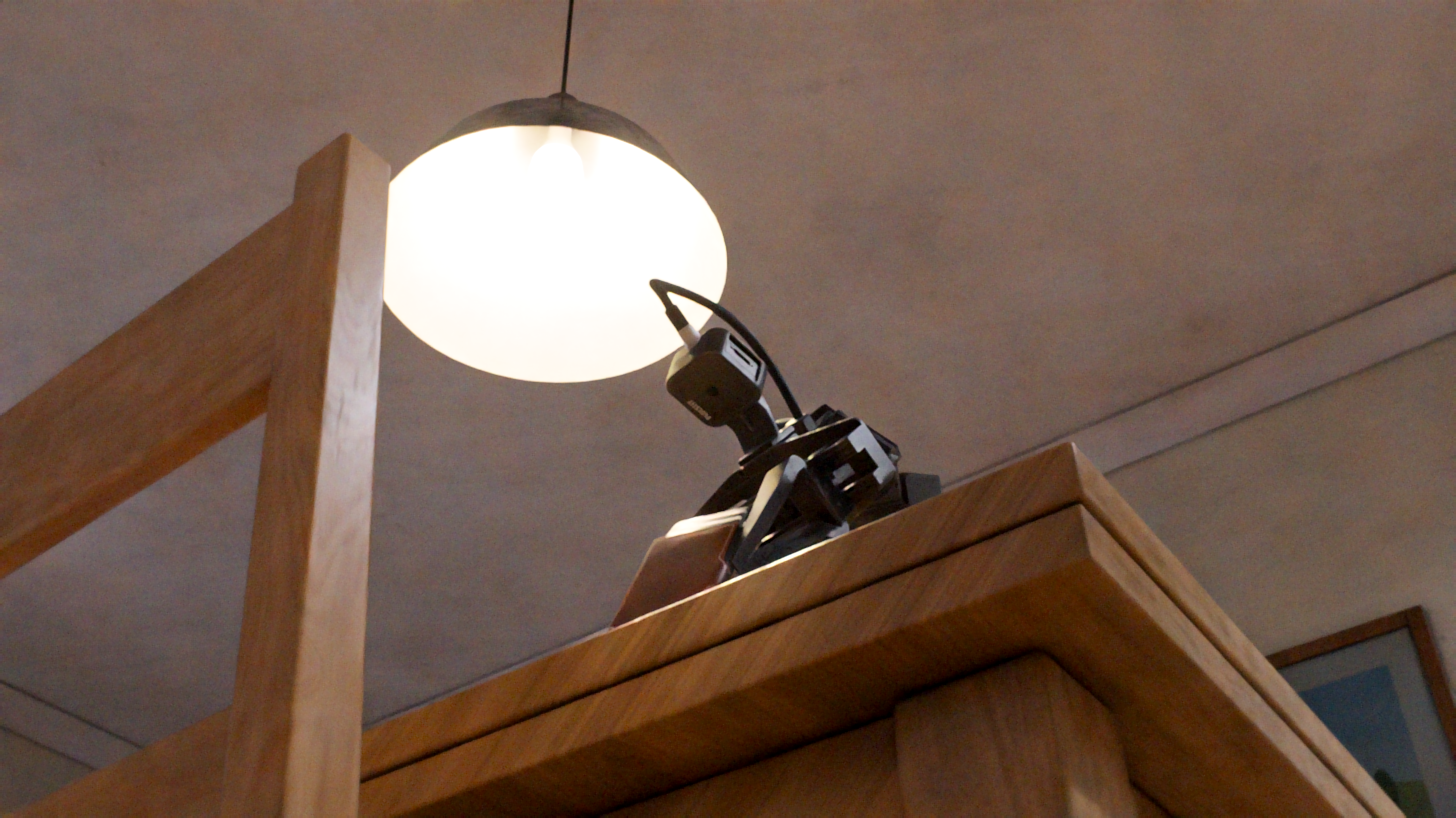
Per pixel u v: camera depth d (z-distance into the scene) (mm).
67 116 2627
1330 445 2991
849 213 2819
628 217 1831
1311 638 2806
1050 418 3275
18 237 2845
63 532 656
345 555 515
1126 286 2969
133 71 2556
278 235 622
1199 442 3183
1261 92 2608
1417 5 2471
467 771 631
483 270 1835
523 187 1845
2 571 679
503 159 1817
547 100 1622
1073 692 544
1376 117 2650
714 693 570
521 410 3242
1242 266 2929
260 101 2608
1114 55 2548
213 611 3834
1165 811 647
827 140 2686
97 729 4287
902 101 2621
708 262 1731
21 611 3832
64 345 3075
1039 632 536
